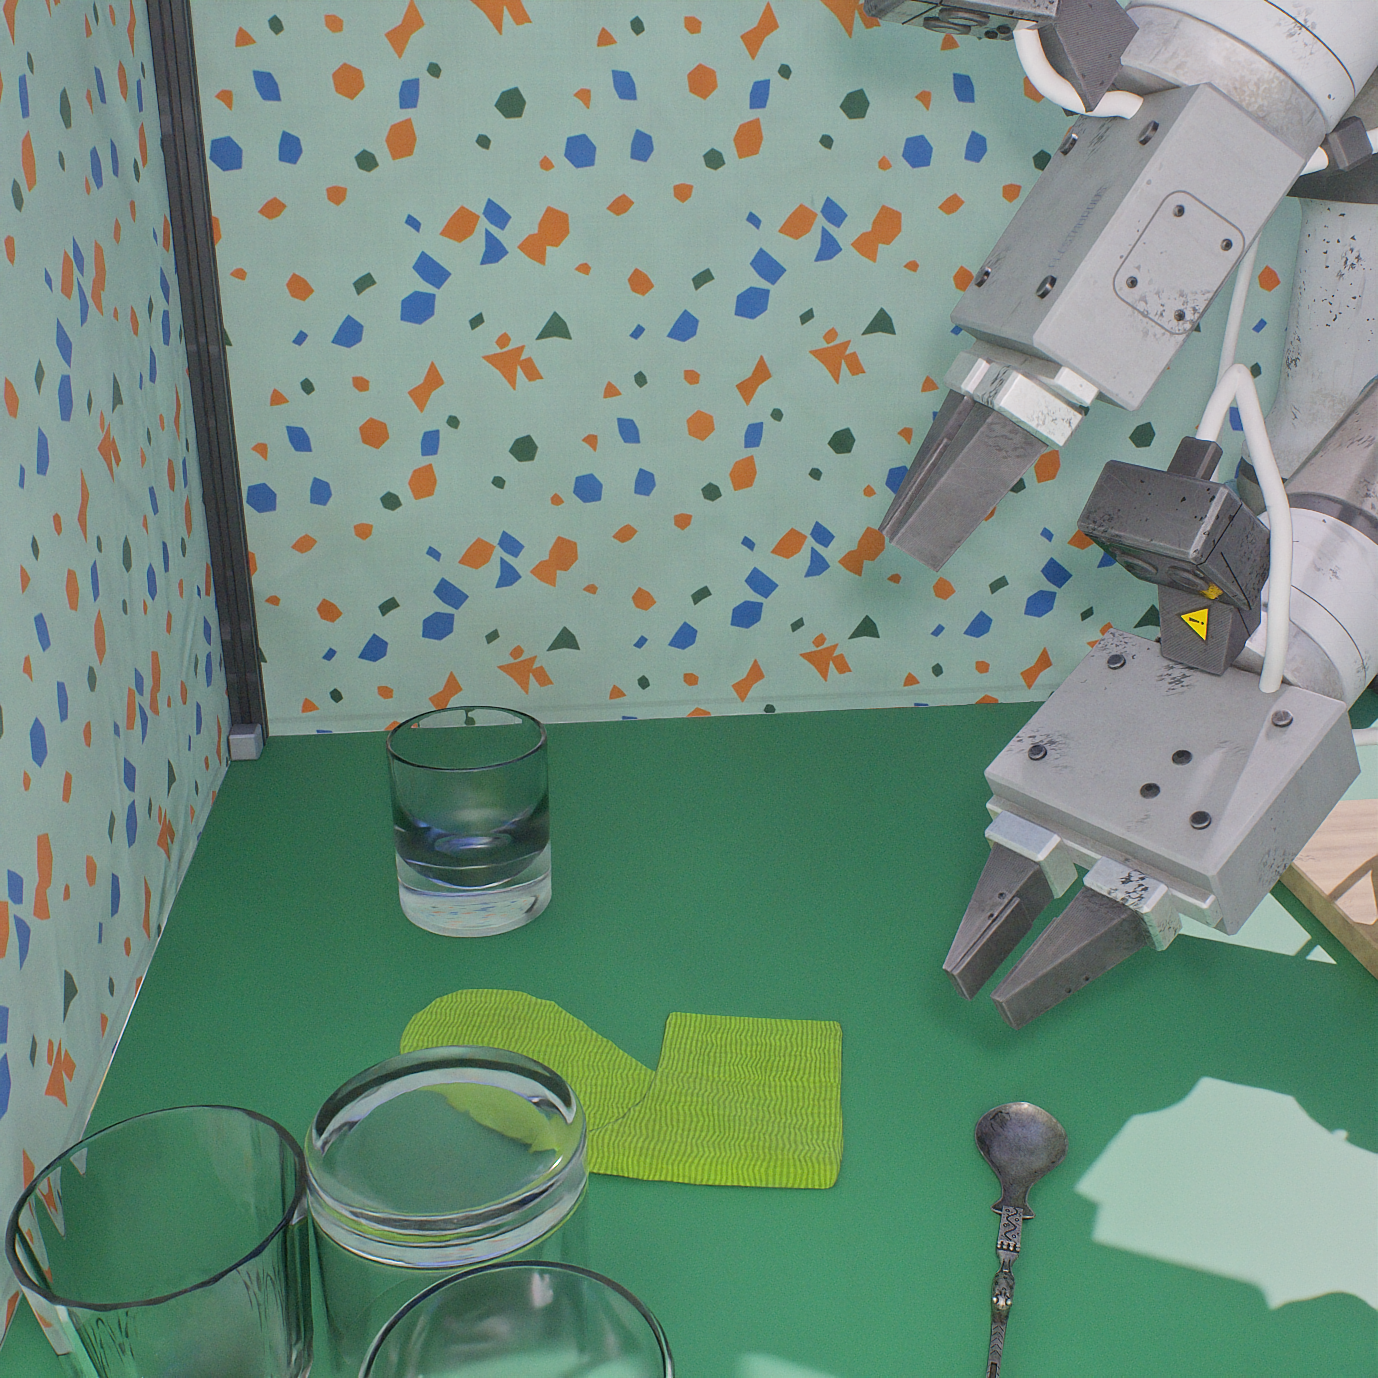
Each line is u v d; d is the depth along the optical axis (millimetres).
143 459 739
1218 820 424
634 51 832
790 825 846
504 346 886
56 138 611
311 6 803
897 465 945
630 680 978
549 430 909
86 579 633
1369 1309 506
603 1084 619
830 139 864
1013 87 865
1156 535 412
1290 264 927
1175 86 357
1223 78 351
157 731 745
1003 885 453
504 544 932
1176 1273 523
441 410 896
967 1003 681
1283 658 432
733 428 922
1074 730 472
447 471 910
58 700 588
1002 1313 486
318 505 908
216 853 811
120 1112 603
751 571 960
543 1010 669
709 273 885
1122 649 488
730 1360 486
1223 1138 591
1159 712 462
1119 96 372
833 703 1003
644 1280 520
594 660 969
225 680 922
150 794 726
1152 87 368
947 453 395
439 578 935
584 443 914
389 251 857
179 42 784
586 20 823
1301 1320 501
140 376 739
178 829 781
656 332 894
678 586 957
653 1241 538
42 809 562
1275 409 699
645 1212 552
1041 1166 574
